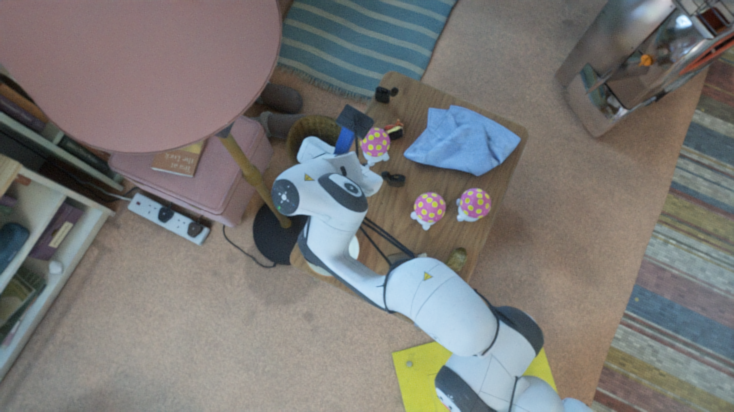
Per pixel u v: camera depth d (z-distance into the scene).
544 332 1.809
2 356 1.705
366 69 2.063
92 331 1.794
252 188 1.775
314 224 0.983
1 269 1.511
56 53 0.455
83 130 0.585
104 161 1.830
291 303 1.827
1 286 1.522
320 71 2.054
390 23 2.119
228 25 0.537
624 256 1.883
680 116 2.031
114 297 1.825
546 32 2.124
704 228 1.909
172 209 1.912
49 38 0.437
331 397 1.746
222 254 1.870
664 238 1.897
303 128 1.807
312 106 2.026
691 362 1.783
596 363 1.783
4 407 1.727
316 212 0.951
